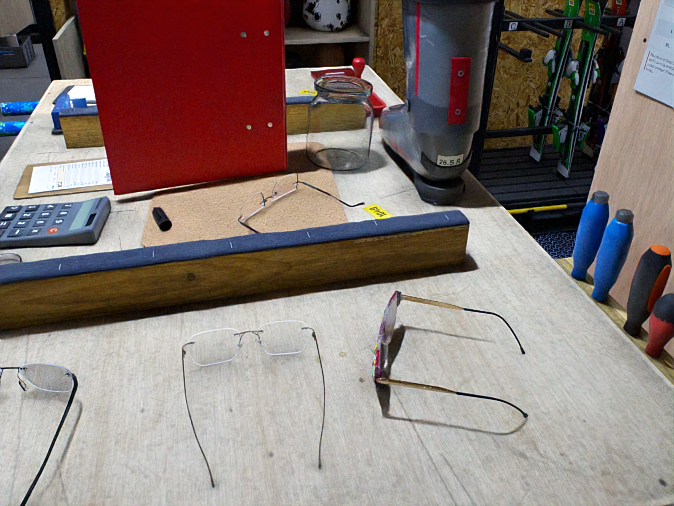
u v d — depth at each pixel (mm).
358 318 687
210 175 967
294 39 2296
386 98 1368
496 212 907
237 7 852
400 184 987
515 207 2511
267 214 886
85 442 533
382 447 532
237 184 970
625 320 696
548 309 705
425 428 551
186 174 951
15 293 642
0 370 570
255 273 708
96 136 1097
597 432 549
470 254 806
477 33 809
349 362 624
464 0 779
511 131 2581
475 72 832
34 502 482
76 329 665
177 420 556
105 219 865
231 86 906
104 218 861
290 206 908
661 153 1205
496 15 2021
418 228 734
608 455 527
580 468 515
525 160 2838
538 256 803
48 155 1073
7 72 4743
